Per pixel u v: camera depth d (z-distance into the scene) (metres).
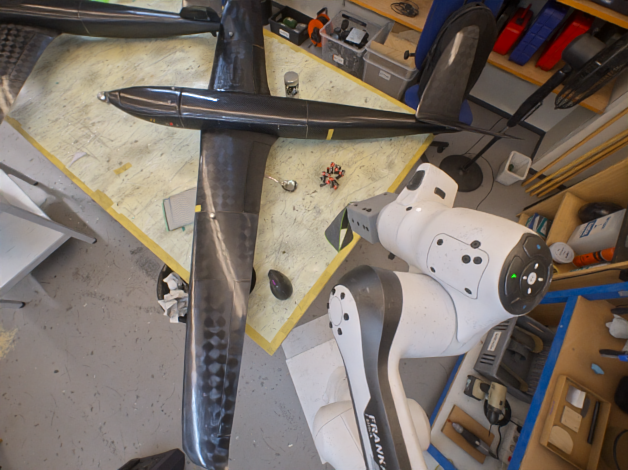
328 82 1.182
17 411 1.428
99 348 1.548
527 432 0.847
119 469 1.262
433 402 1.479
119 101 0.822
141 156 1.028
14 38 1.068
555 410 0.829
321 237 0.921
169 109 0.836
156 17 1.158
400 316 0.218
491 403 1.141
